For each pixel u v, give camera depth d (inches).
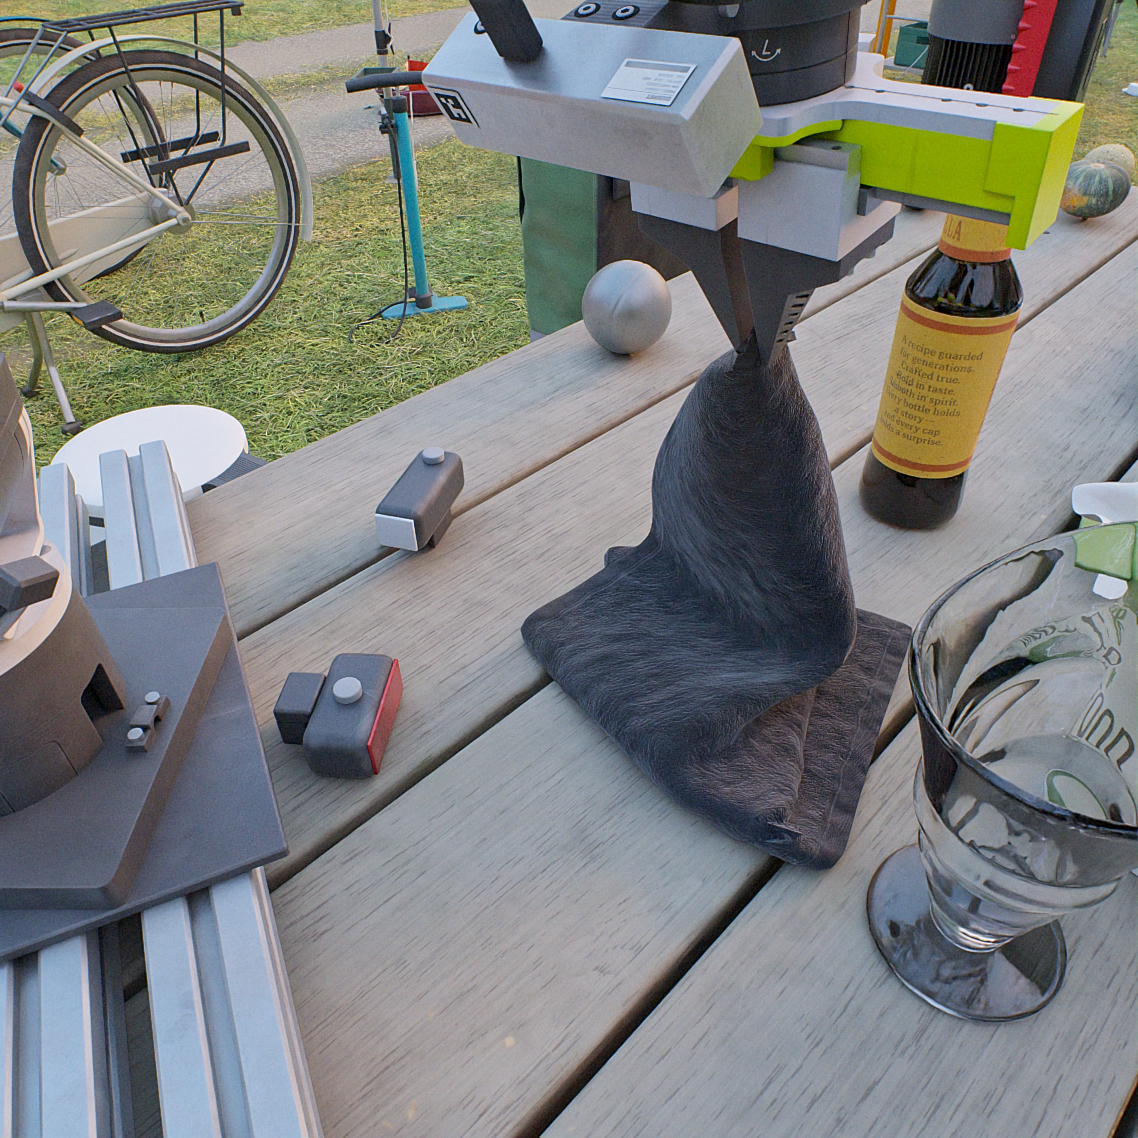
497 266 109.78
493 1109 11.81
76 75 73.42
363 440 24.93
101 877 11.89
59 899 11.96
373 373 89.69
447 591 19.92
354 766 15.57
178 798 13.56
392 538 19.96
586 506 22.30
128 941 13.72
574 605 18.46
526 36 8.36
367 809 15.74
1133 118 161.15
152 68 77.15
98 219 81.55
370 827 15.23
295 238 94.08
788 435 14.45
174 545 18.80
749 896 15.07
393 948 13.56
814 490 14.98
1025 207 9.23
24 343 97.00
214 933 12.41
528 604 19.54
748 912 13.93
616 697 16.32
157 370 91.25
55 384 81.24
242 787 13.70
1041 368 27.43
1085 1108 11.64
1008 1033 12.41
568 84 8.19
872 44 174.70
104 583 20.37
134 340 86.68
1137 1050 12.19
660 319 27.17
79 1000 11.43
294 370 89.70
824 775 15.68
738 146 8.11
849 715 16.71
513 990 13.03
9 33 92.76
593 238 39.60
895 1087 11.91
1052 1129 11.46
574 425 25.32
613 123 7.99
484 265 110.17
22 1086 10.88
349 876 14.52
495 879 14.43
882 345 28.82
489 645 18.58
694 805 14.83
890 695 17.07
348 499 22.74
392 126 88.46
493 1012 12.79
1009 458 23.60
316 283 108.00
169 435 48.20
